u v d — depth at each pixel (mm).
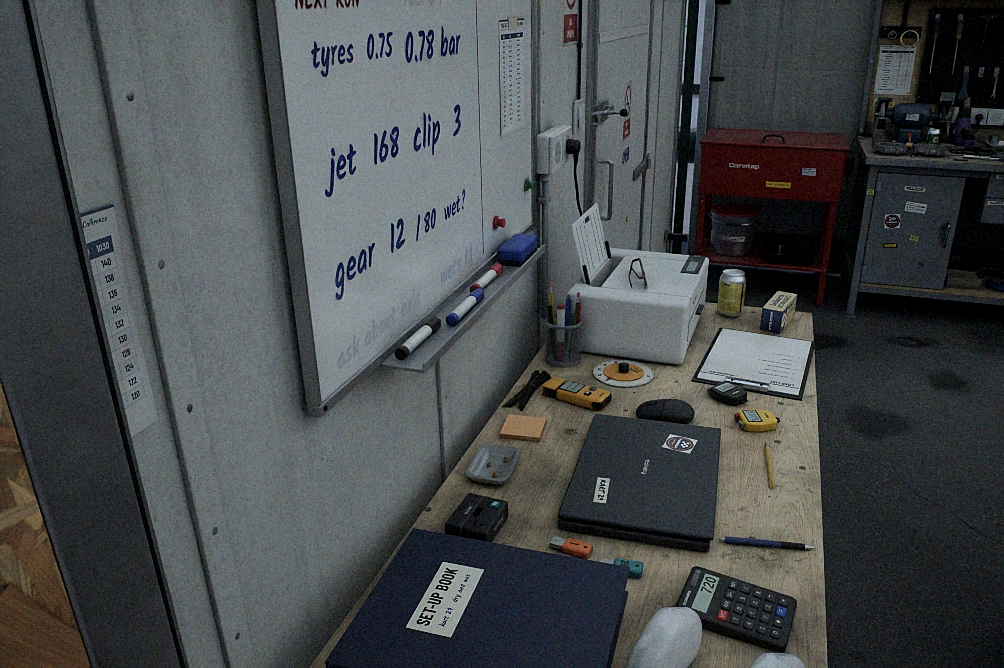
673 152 4183
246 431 880
